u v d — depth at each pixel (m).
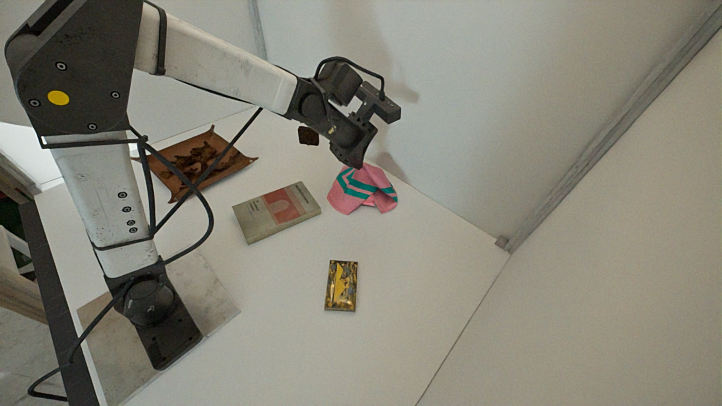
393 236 0.595
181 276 0.497
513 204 0.531
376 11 0.525
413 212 0.647
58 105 0.206
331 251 0.561
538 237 0.405
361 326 0.460
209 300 0.469
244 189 0.676
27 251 1.085
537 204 0.496
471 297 0.505
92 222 0.288
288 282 0.510
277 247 0.562
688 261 0.091
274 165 0.746
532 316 0.194
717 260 0.080
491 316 0.327
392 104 0.486
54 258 0.523
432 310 0.485
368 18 0.546
